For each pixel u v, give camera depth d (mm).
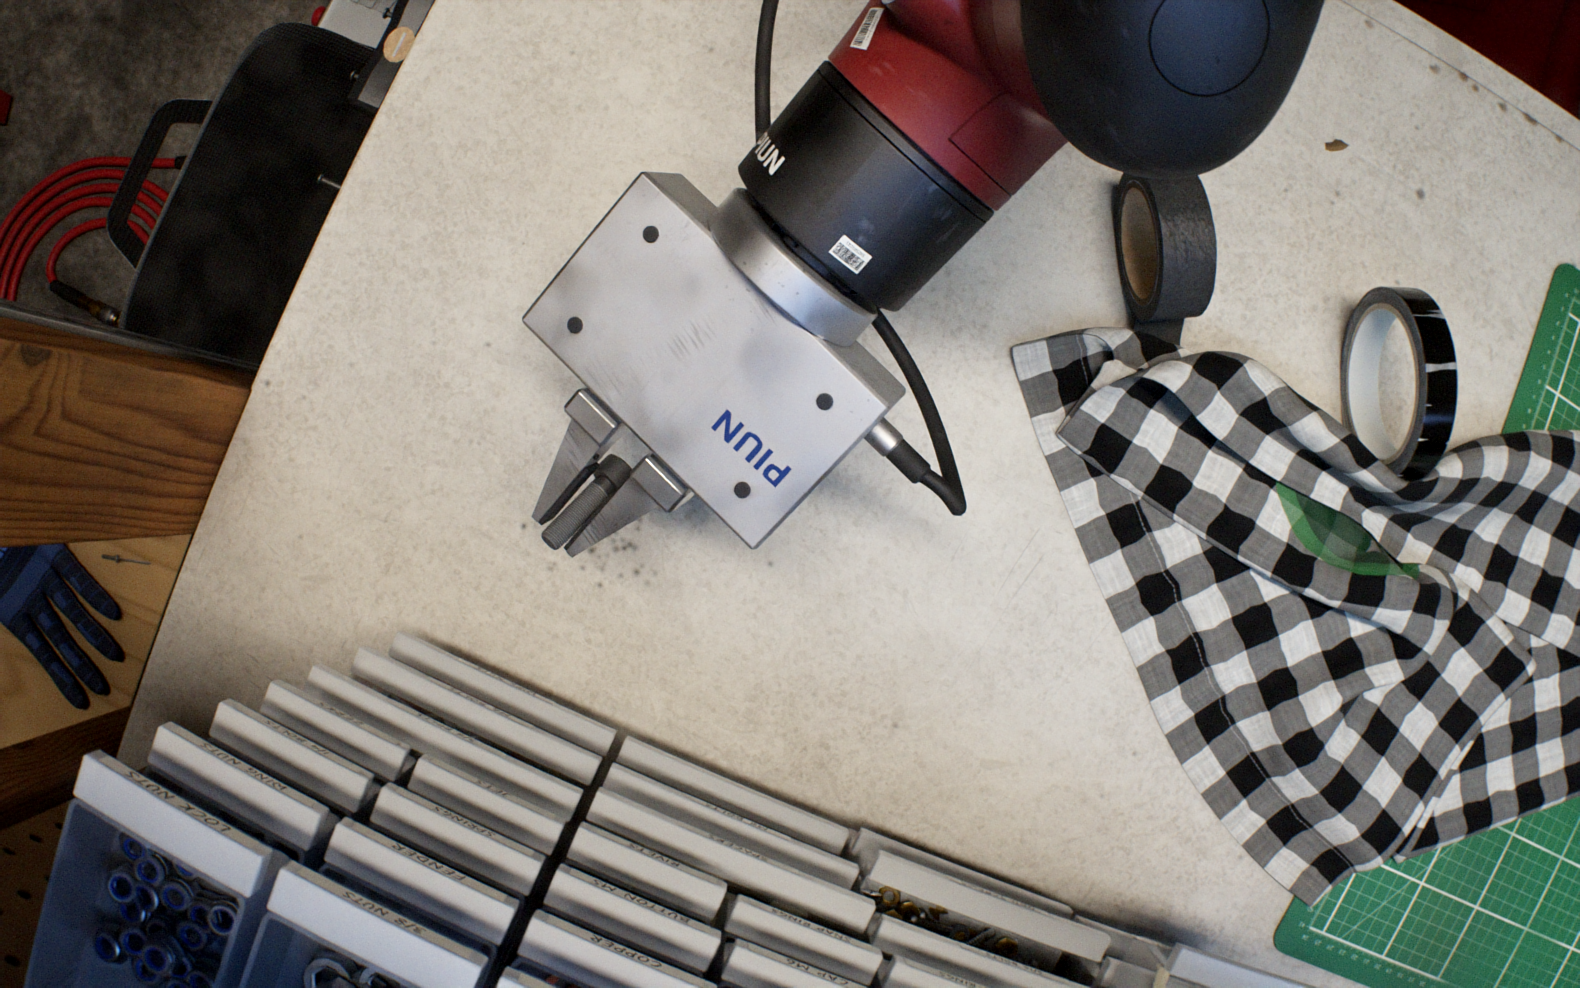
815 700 656
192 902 305
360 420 661
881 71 415
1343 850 642
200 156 1095
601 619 657
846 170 422
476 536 659
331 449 660
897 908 550
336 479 659
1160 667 655
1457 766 647
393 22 712
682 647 657
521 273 666
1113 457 651
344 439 661
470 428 661
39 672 800
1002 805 653
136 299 1088
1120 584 658
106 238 1570
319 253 666
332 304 664
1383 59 676
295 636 655
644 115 670
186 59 1583
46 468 473
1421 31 678
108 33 1585
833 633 657
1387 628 628
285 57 1100
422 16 707
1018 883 651
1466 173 673
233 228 1087
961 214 432
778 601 658
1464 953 646
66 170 1561
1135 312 646
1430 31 678
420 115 670
